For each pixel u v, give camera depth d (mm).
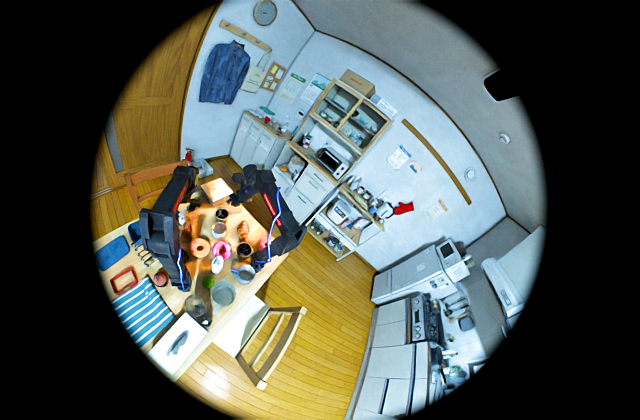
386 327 1269
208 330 348
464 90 571
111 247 222
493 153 756
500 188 943
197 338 279
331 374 841
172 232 218
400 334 1049
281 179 1811
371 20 548
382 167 1646
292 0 571
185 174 330
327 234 2166
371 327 1459
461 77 493
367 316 1584
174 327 251
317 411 496
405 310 1271
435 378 453
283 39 1013
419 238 1780
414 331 961
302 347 958
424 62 662
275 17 681
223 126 1519
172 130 945
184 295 376
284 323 1055
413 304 1257
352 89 1150
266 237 836
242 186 546
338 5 512
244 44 782
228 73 939
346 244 1804
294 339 985
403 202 1701
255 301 734
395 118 1344
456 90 648
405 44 613
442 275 1193
